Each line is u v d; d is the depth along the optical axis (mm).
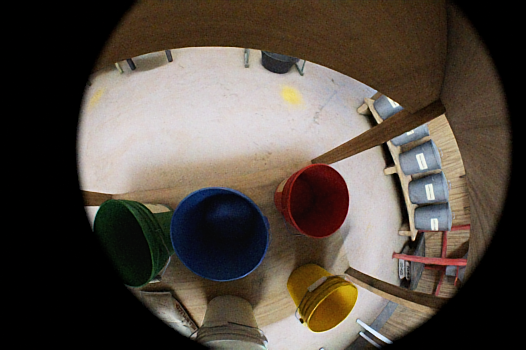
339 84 1694
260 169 715
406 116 229
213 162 605
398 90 93
